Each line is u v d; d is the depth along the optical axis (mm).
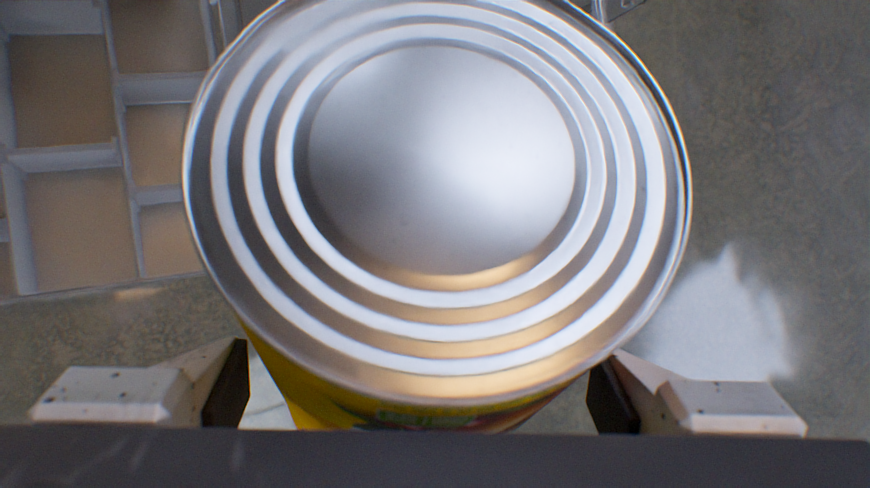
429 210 96
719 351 536
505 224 96
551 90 108
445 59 108
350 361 86
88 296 379
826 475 79
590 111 106
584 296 93
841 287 591
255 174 96
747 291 552
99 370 97
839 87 611
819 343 576
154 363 388
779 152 578
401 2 112
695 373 526
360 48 107
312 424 139
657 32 542
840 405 578
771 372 554
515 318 91
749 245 557
